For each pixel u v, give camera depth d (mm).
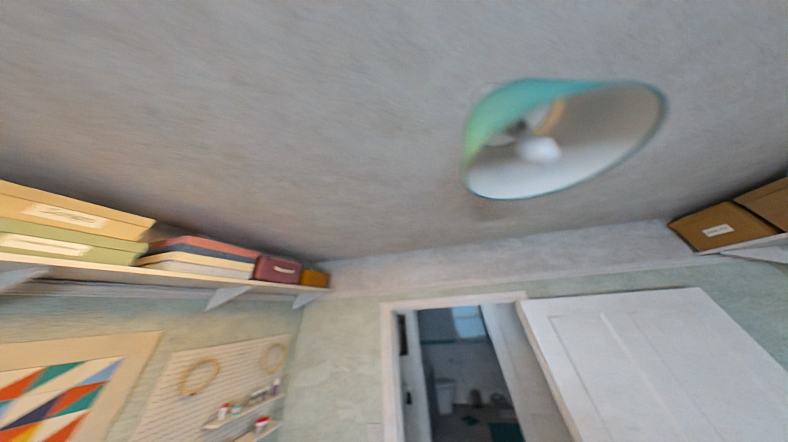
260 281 1116
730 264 1212
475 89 488
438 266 1655
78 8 322
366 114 529
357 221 1145
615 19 382
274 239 1313
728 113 611
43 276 655
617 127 336
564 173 431
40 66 387
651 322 1072
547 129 451
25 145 544
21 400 593
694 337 997
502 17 368
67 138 533
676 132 670
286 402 1350
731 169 909
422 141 629
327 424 1229
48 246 563
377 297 1626
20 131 506
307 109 505
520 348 2175
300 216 1039
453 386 3499
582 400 981
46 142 540
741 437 809
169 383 873
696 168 881
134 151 587
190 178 712
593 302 1183
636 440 877
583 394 991
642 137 313
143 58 387
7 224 517
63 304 704
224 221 1032
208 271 903
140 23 342
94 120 493
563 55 433
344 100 490
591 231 1523
